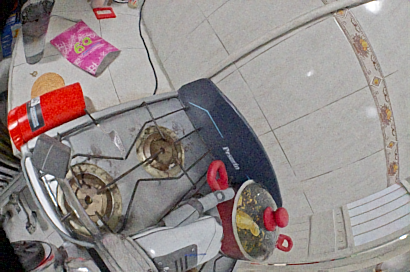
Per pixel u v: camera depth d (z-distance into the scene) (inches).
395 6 6.53
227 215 10.06
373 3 7.73
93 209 5.13
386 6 7.13
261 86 15.22
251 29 13.36
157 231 3.20
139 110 11.53
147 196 9.26
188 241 3.50
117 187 7.42
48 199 2.40
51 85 4.60
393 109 10.80
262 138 17.23
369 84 11.21
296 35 12.22
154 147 11.48
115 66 11.62
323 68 12.50
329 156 15.18
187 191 12.19
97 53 8.70
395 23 7.47
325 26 10.89
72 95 5.34
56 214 2.51
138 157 9.96
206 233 4.08
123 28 13.15
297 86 14.00
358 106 12.37
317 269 28.65
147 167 10.33
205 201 5.21
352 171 14.69
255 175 16.42
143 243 2.61
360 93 11.89
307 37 11.94
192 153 15.28
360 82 11.54
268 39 12.59
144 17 16.72
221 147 16.63
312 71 12.98
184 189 12.53
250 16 12.84
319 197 17.37
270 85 14.88
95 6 8.19
